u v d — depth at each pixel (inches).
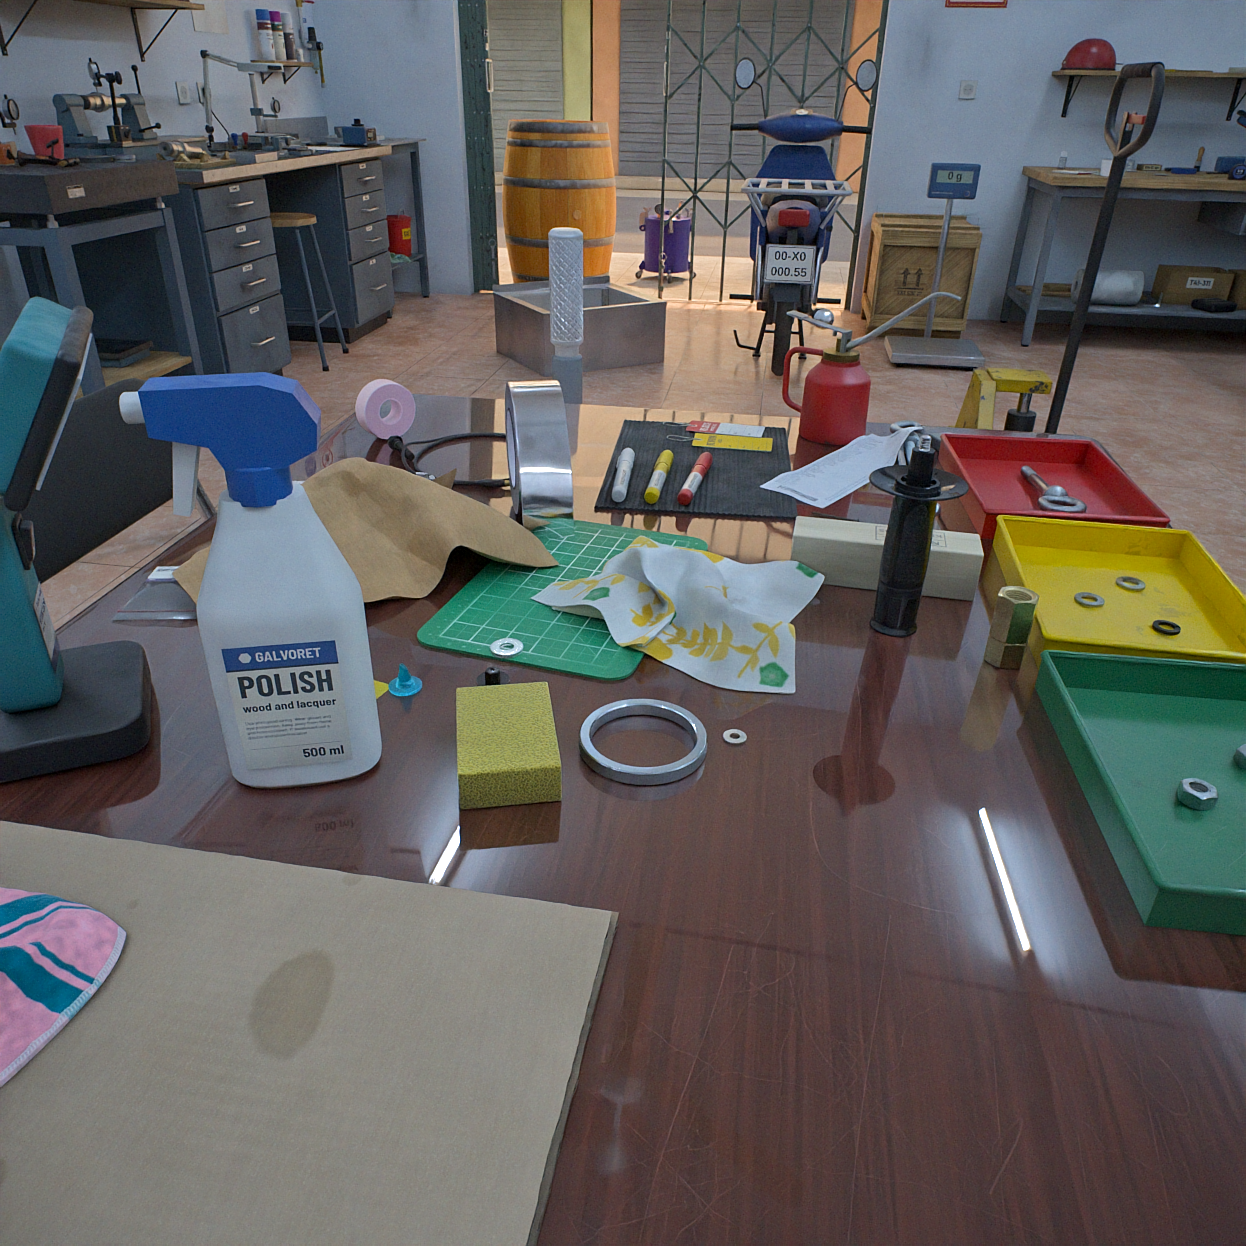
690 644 29.77
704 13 200.64
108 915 19.25
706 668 28.33
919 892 20.81
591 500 40.19
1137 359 186.77
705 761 24.74
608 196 223.86
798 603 32.32
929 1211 14.88
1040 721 26.56
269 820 22.50
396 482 33.85
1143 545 35.75
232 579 20.87
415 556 33.03
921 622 31.41
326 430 140.76
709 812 23.00
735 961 19.08
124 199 115.29
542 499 35.69
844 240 328.57
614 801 23.30
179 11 164.31
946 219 179.05
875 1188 15.18
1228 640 30.46
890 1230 14.62
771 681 27.90
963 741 25.68
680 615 30.90
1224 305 187.62
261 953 18.47
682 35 458.71
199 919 19.19
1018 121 198.08
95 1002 17.43
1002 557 35.01
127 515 45.05
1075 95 194.41
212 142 170.09
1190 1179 15.39
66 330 21.34
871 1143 15.83
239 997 17.58
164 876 20.21
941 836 22.39
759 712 26.72
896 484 28.77
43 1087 15.95
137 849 20.91
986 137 200.32
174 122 165.68
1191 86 190.70
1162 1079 16.95
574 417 50.21
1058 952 19.42
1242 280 190.06
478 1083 16.14
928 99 198.71
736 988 18.51
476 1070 16.36
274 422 19.76
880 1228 14.65
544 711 24.65
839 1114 16.27
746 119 471.41
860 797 23.58
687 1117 16.18
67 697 24.86
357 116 217.51
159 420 19.31
